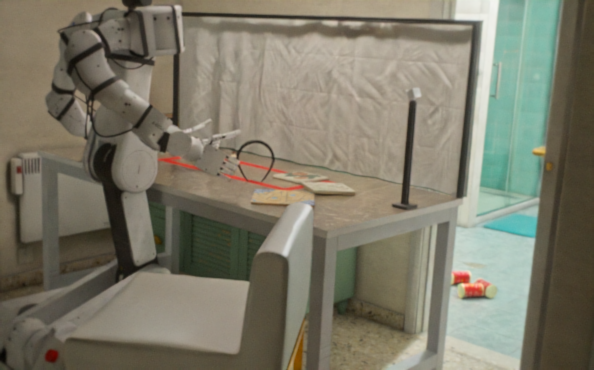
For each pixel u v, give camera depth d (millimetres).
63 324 2296
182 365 1326
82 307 2390
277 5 3724
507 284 4187
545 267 1990
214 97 3442
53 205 3149
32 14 3564
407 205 2366
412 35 2654
